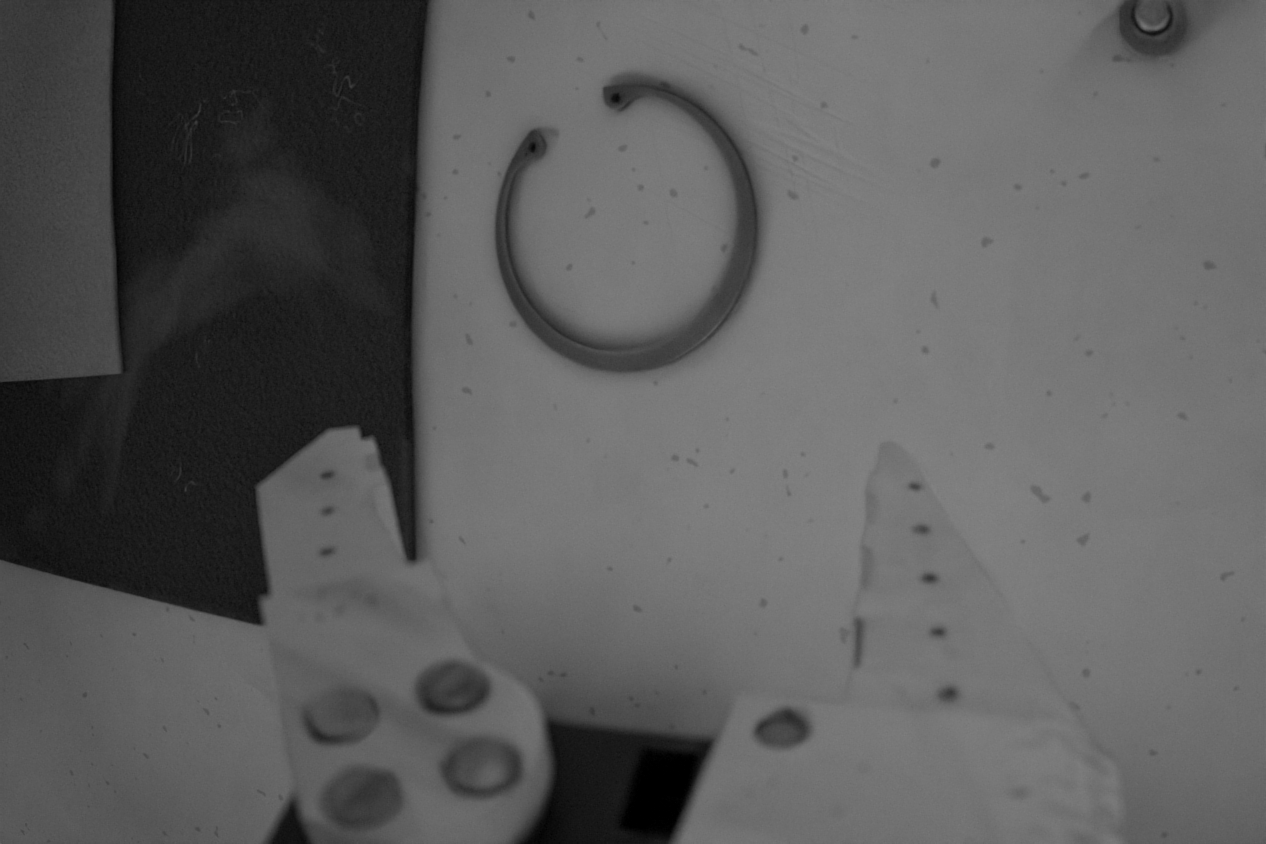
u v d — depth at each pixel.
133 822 0.307
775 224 0.256
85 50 0.291
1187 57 0.238
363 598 0.109
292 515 0.140
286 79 0.278
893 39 0.250
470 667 0.099
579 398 0.267
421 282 0.274
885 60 0.250
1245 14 0.235
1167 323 0.241
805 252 0.255
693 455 0.262
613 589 0.267
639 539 0.266
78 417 0.298
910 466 0.159
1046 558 0.248
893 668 0.120
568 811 0.097
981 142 0.247
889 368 0.253
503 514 0.272
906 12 0.249
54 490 0.302
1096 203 0.243
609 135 0.263
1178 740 0.244
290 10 0.277
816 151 0.254
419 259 0.274
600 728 0.106
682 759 0.105
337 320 0.277
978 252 0.248
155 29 0.287
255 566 0.286
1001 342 0.248
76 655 0.308
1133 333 0.242
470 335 0.272
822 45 0.253
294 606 0.107
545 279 0.268
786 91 0.255
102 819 0.310
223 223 0.283
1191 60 0.238
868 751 0.100
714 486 0.261
